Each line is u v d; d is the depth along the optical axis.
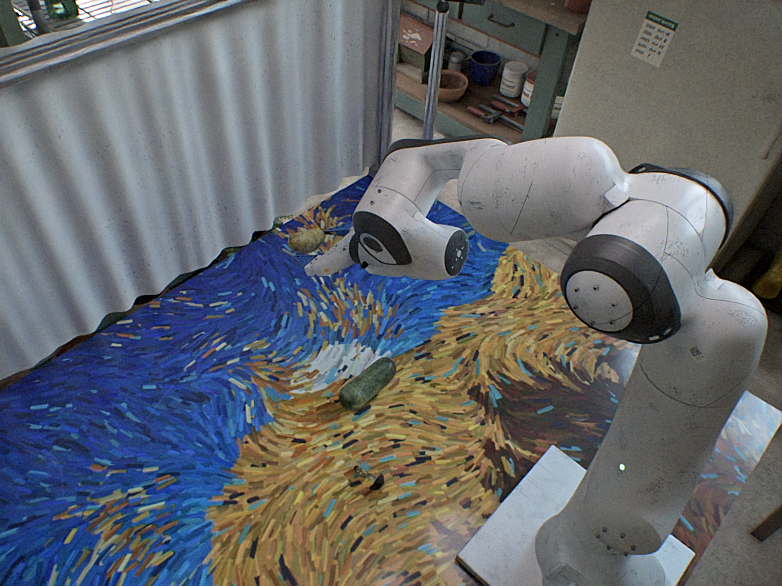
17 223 1.103
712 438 0.691
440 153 0.863
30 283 1.190
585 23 2.040
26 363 1.272
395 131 3.250
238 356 1.329
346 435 1.215
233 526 1.086
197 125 1.278
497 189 0.675
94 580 1.016
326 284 1.481
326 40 1.397
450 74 3.008
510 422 1.251
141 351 1.326
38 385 1.258
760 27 1.696
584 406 1.285
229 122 1.316
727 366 0.605
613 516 0.731
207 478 1.142
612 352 1.384
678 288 0.576
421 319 1.422
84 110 1.081
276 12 1.257
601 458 0.772
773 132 1.760
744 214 2.004
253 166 1.451
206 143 1.324
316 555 1.059
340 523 1.098
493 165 0.688
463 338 1.390
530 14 2.246
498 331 1.409
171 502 1.109
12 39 1.337
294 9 1.299
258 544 1.067
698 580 1.789
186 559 1.045
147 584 1.016
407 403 1.270
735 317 0.592
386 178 0.898
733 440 1.247
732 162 1.934
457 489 1.151
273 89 1.371
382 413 1.252
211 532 1.077
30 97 1.001
